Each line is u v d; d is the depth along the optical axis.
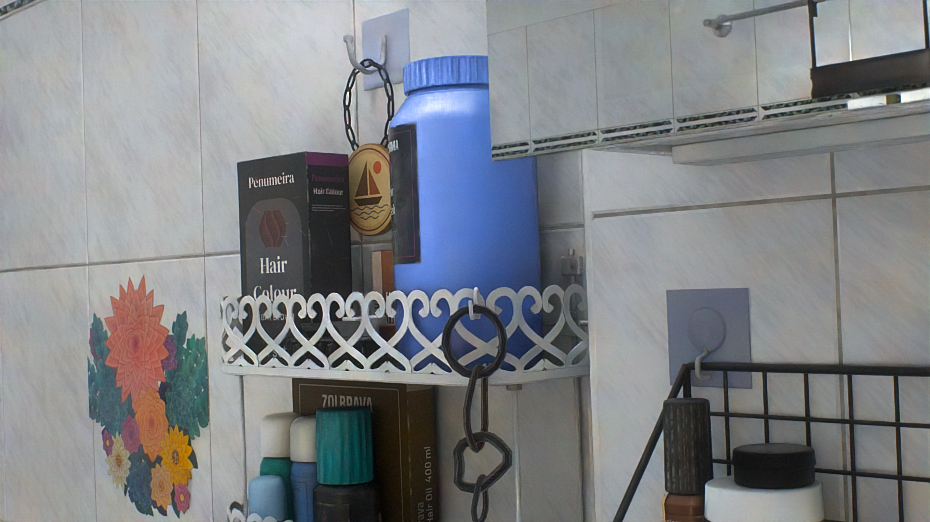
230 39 1.189
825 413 0.630
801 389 0.640
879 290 0.608
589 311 0.745
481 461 0.942
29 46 1.518
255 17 1.157
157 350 1.295
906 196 0.597
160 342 1.290
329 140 1.076
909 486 0.597
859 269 0.616
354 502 0.927
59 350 1.465
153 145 1.298
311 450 0.970
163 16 1.280
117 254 1.357
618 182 0.727
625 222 0.724
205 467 1.230
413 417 0.947
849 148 0.606
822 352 0.631
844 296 0.622
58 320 1.466
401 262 0.834
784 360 0.647
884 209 0.605
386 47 1.015
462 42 0.952
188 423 1.251
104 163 1.377
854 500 0.612
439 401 0.976
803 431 0.639
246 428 1.175
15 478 1.562
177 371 1.266
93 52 1.394
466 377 0.771
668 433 0.638
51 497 1.486
